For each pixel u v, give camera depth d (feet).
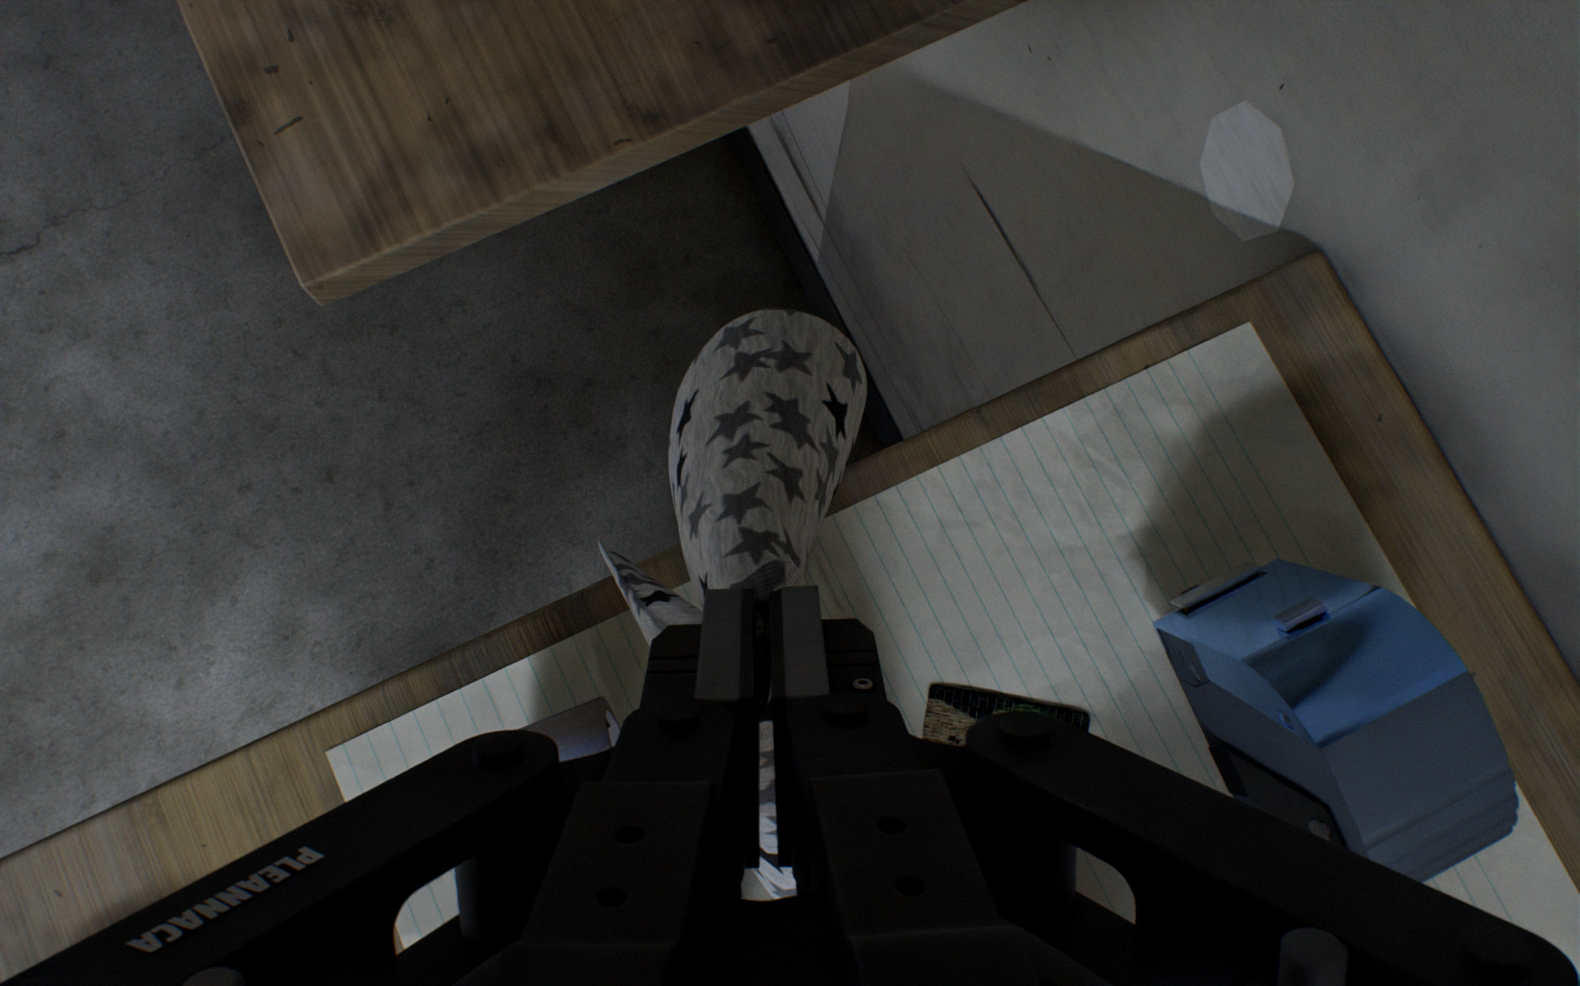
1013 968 0.321
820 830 0.398
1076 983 0.359
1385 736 1.130
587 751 1.232
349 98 1.640
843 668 0.568
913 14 1.673
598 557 4.458
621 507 4.492
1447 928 0.371
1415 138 1.342
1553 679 1.468
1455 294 1.390
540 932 0.352
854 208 3.536
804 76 1.663
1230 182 1.699
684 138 1.670
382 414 4.540
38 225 4.649
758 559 0.658
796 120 3.710
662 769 0.460
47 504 4.464
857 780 0.418
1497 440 1.432
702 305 4.633
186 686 4.357
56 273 4.617
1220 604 1.336
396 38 1.656
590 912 0.359
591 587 1.473
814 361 0.838
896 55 1.724
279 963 0.389
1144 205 1.954
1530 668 1.470
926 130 2.716
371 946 0.415
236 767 1.428
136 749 4.317
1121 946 0.470
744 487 0.718
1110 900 1.413
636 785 0.419
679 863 0.379
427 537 4.462
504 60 1.653
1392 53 1.318
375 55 1.651
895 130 2.909
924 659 1.458
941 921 0.351
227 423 4.526
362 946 0.412
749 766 0.524
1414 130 1.338
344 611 4.411
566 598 1.471
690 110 1.644
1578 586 1.413
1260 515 1.495
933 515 1.489
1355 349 1.536
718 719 0.493
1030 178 2.311
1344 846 1.169
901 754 0.466
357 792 1.422
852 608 1.468
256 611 4.407
